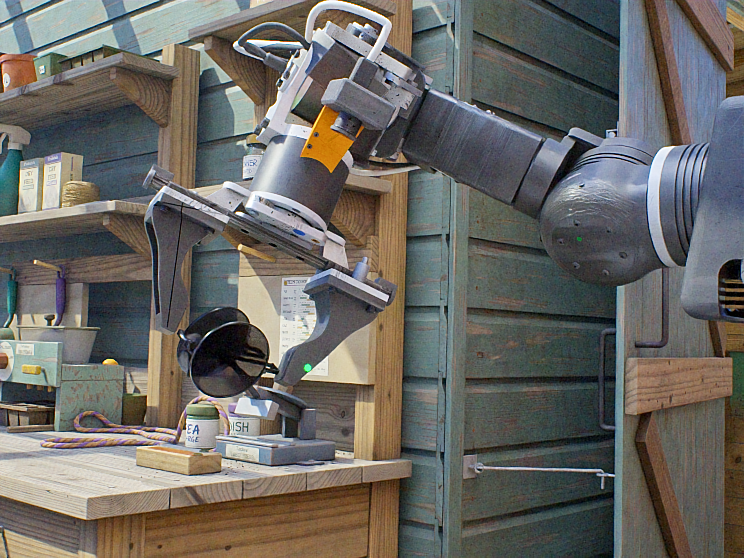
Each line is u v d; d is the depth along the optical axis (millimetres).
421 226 1597
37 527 1256
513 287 1692
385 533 1534
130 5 2280
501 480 1650
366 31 605
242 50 695
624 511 1544
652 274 1718
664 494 1702
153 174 560
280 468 1403
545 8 1808
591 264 768
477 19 1629
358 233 1519
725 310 773
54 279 2223
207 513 1275
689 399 1886
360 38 615
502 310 1677
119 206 1847
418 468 1565
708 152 689
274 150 587
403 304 1581
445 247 1559
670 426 1828
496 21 1672
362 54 612
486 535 1614
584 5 1905
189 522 1253
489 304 1636
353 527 1486
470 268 1597
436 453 1542
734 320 702
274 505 1365
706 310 678
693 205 701
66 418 1834
